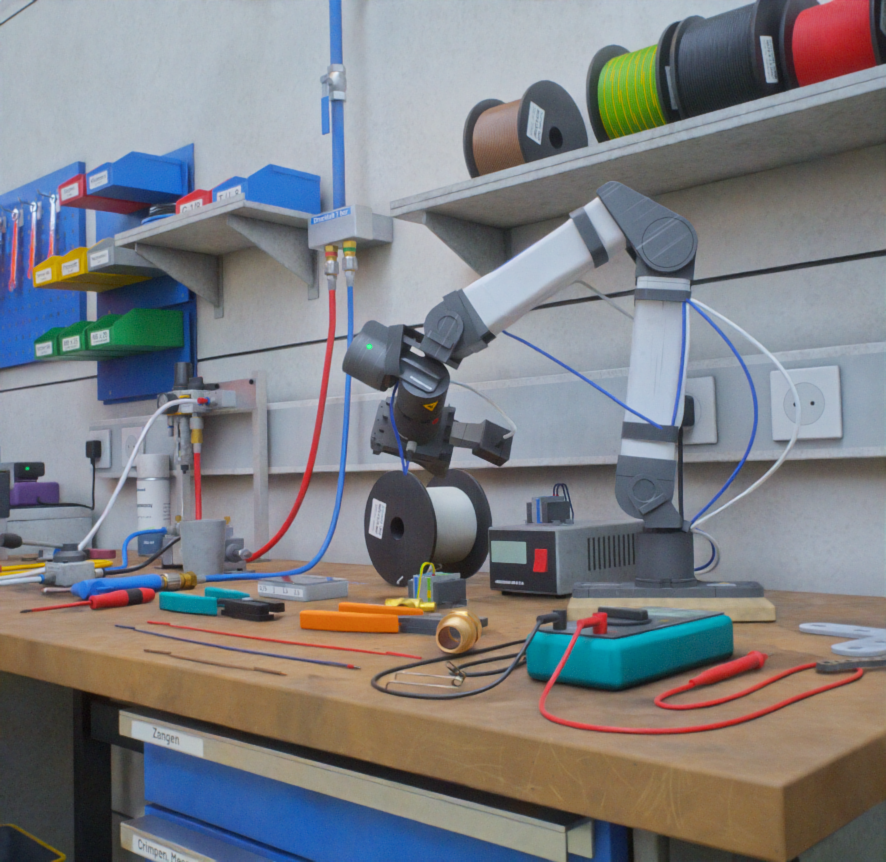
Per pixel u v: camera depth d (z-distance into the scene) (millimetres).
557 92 1490
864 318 1261
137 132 2392
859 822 846
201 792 920
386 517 1473
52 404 2650
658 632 774
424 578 1219
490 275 1179
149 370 2305
